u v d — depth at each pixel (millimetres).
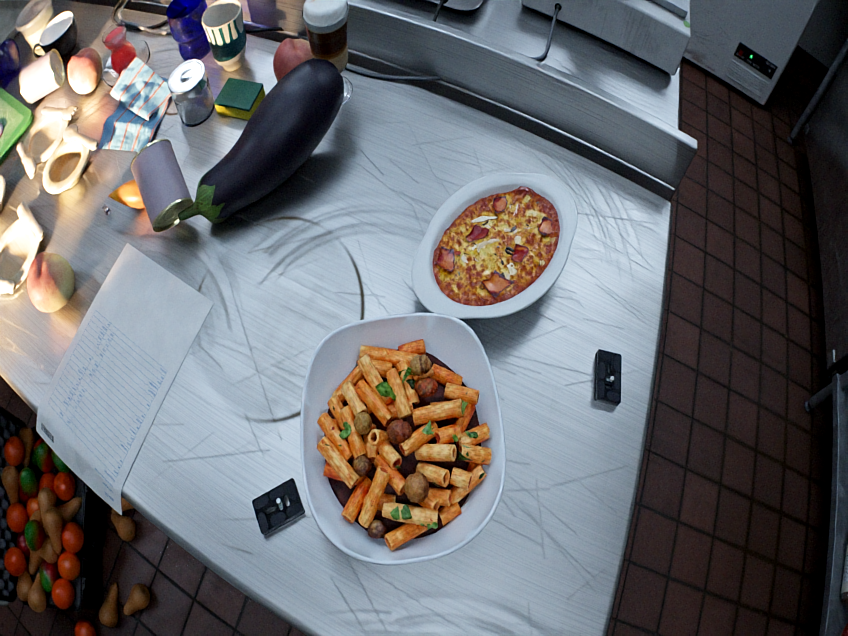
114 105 818
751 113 2230
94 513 1296
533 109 805
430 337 607
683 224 1894
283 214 724
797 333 1726
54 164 731
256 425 603
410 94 829
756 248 1877
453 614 530
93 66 795
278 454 591
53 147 763
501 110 837
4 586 1043
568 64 885
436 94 832
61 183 707
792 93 2367
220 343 642
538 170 776
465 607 533
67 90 843
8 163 767
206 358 633
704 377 1637
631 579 1373
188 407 606
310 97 664
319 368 567
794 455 1525
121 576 1297
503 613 531
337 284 683
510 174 709
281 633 1285
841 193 1599
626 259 720
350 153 773
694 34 2167
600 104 736
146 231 707
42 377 605
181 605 1287
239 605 1305
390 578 543
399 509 512
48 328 636
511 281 652
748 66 2114
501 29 914
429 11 926
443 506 541
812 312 1771
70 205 725
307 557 547
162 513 552
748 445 1540
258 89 794
